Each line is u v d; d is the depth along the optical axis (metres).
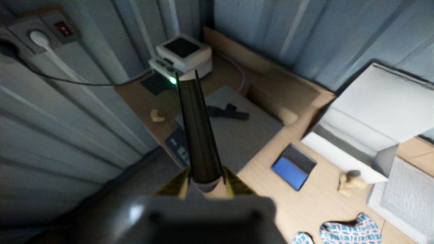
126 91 0.691
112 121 0.899
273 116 0.621
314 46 0.582
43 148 0.706
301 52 0.632
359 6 0.438
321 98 0.608
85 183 1.044
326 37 0.538
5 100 0.531
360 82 0.472
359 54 0.506
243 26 0.752
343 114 0.539
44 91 0.579
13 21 0.417
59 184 0.896
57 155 0.775
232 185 0.116
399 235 0.406
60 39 0.514
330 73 0.612
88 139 0.858
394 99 0.439
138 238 0.051
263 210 0.068
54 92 0.602
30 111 0.599
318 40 0.560
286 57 0.704
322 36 0.544
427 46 0.404
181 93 0.199
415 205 0.436
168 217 0.062
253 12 0.673
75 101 0.686
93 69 0.648
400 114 0.445
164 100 0.663
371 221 0.421
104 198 1.245
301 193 0.461
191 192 1.276
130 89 0.698
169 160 1.427
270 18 0.651
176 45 0.634
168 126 0.589
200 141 0.171
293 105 0.552
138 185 1.303
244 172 0.495
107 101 0.783
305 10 0.547
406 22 0.396
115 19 0.594
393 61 0.455
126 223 1.152
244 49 0.739
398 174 0.484
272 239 0.052
